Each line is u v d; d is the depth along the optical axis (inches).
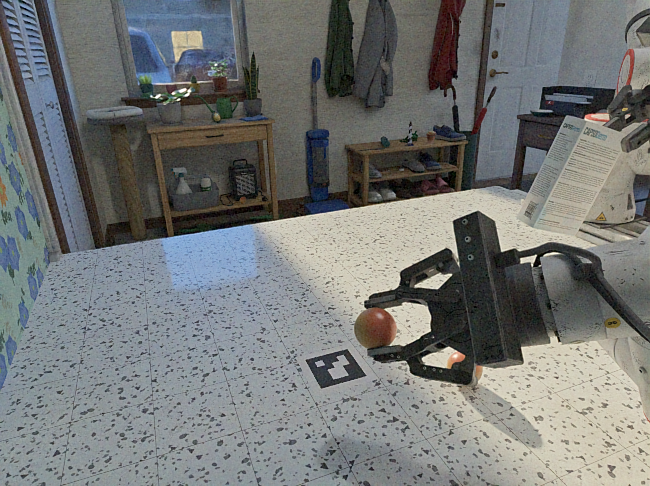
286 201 139.10
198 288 33.86
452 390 23.03
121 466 19.36
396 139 145.12
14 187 32.89
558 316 14.63
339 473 18.72
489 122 155.32
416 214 47.37
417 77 139.91
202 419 21.71
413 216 46.84
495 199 51.16
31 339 28.35
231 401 22.78
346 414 21.73
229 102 117.93
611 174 37.48
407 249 39.24
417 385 23.44
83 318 30.45
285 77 125.97
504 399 22.33
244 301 31.89
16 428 21.54
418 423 21.08
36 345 27.74
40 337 28.53
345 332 28.02
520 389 22.94
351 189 142.78
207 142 110.77
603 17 84.47
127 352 26.81
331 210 130.91
